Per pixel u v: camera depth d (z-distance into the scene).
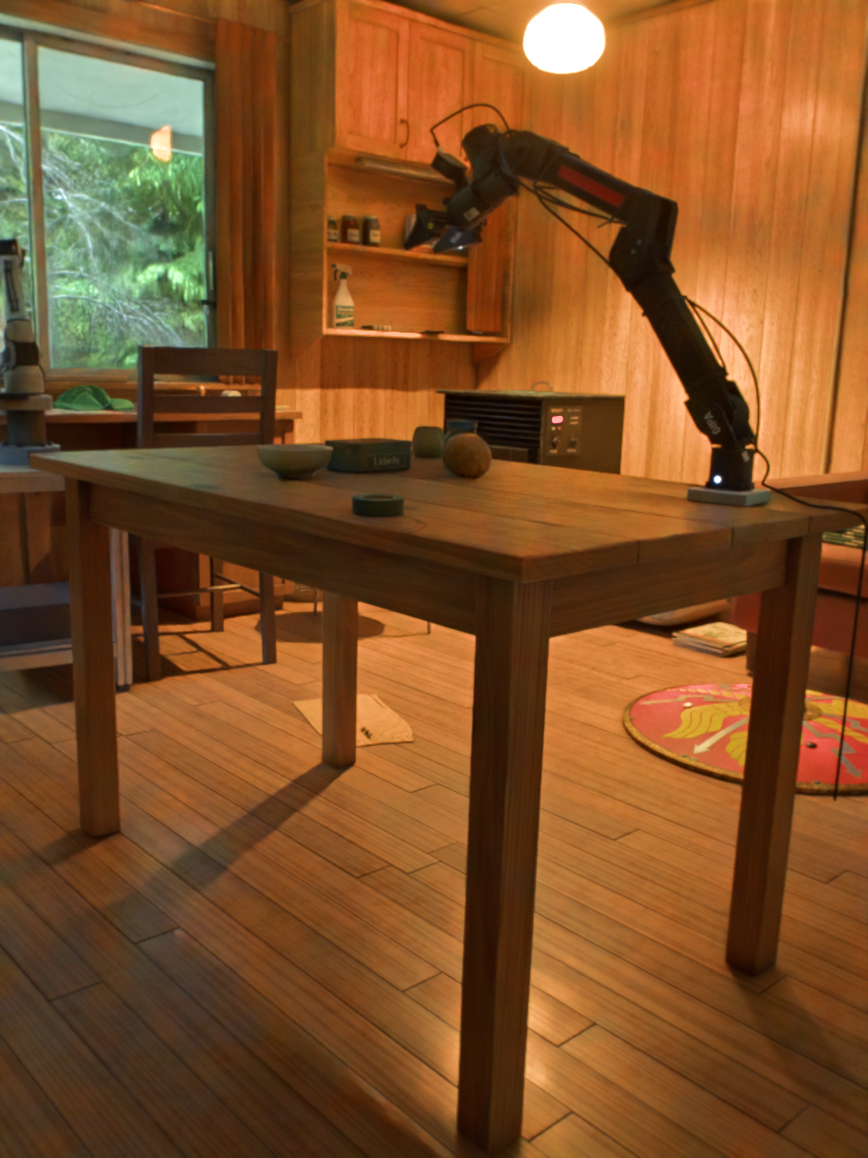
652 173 4.325
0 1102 1.310
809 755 2.461
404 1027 1.484
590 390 4.704
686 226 4.235
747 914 1.628
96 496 1.879
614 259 1.515
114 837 2.046
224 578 3.478
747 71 3.956
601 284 4.588
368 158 4.280
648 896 1.874
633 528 1.225
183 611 3.802
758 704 1.569
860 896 1.894
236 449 2.129
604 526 1.234
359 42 4.078
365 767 2.434
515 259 4.944
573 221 4.661
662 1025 1.504
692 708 2.744
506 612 1.111
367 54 4.112
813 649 3.590
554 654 3.437
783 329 3.976
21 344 2.787
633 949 1.700
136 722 2.689
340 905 1.814
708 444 4.282
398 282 4.779
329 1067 1.395
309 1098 1.335
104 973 1.593
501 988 1.201
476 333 4.956
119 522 1.822
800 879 1.952
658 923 1.783
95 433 3.878
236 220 4.099
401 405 4.933
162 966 1.617
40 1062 1.387
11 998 1.523
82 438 3.848
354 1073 1.385
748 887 1.620
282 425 3.773
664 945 1.714
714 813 2.234
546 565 1.046
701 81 4.105
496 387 5.136
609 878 1.937
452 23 4.493
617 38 4.371
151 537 1.739
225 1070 1.383
